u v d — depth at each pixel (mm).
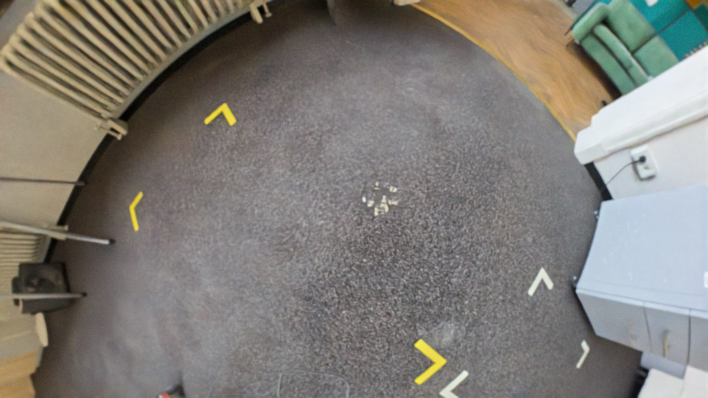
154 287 393
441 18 790
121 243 416
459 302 438
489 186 529
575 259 465
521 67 727
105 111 388
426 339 409
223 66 644
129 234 431
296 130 554
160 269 414
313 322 417
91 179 474
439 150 553
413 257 470
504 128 593
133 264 403
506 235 489
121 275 381
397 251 473
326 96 592
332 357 390
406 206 505
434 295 444
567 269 455
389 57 658
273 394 339
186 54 636
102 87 318
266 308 419
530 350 379
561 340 376
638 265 203
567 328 388
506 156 561
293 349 391
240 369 355
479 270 462
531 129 606
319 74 620
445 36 735
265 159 527
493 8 963
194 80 627
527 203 519
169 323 366
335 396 352
